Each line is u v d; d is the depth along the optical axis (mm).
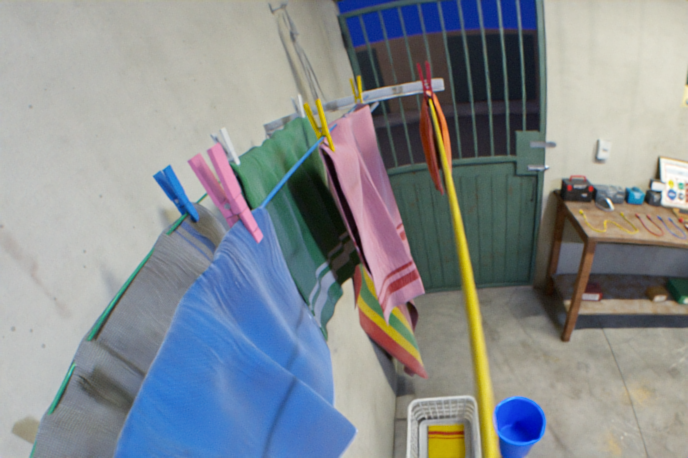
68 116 144
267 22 449
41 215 166
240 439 169
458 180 1629
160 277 235
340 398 1101
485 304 2304
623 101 997
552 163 1438
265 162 376
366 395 1411
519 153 1419
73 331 240
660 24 523
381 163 552
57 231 193
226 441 157
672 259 1837
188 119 345
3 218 121
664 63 708
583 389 1817
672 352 1809
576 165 1418
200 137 387
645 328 1945
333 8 726
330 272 649
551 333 2066
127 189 277
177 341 126
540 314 2166
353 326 1279
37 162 134
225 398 156
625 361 1851
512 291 2329
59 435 140
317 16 727
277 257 217
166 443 119
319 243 591
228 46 361
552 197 1634
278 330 205
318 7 711
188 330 131
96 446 166
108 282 281
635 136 1157
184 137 351
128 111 226
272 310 198
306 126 506
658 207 1366
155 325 240
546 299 2230
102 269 269
